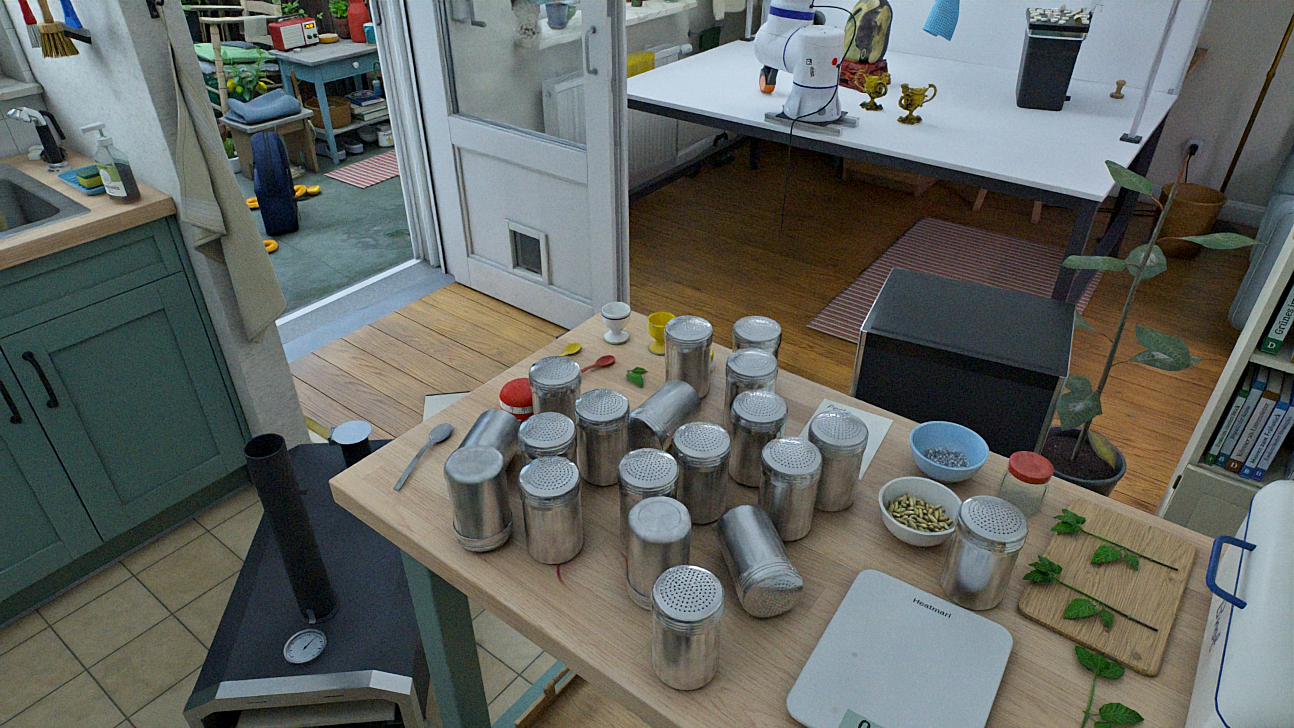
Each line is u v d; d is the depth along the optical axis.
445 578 0.984
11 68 2.083
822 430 0.983
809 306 3.263
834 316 3.185
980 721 0.773
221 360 2.119
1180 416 2.664
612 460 1.045
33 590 2.002
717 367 1.300
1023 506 1.038
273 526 1.499
